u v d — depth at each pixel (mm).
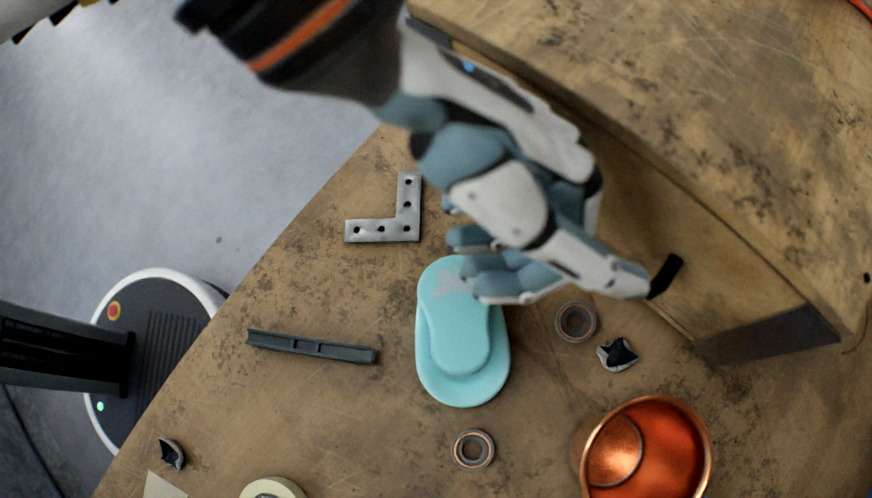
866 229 175
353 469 344
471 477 337
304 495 339
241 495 325
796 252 176
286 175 1391
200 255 1355
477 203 156
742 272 210
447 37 228
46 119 1605
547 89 212
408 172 392
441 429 347
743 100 195
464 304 331
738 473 317
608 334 354
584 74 203
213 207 1389
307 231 392
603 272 176
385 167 400
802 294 184
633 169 216
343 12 112
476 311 328
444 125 146
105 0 1777
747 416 328
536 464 336
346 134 1408
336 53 119
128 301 1061
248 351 372
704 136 192
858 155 184
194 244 1365
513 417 346
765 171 186
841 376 324
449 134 147
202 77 1528
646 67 202
